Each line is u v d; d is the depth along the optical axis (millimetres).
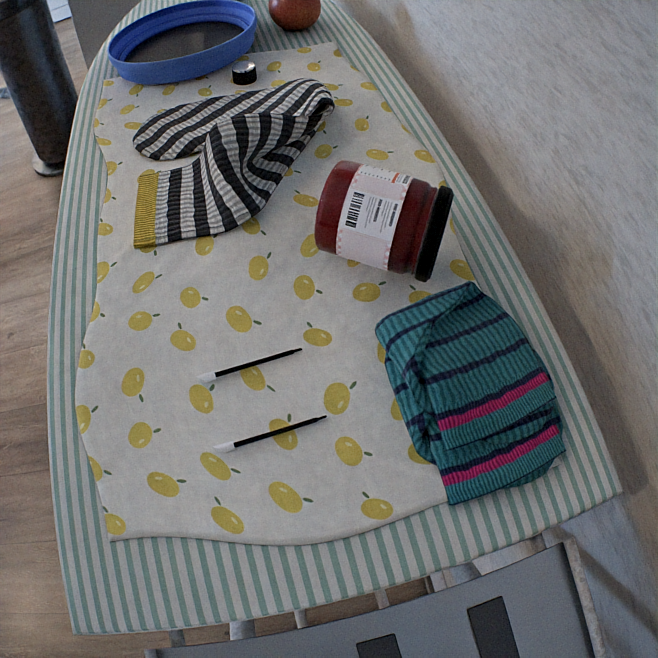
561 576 270
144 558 262
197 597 250
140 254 376
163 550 265
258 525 273
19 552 1028
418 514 275
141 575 256
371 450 296
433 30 480
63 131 1626
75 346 336
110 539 266
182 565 260
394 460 292
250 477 288
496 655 244
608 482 275
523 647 247
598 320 345
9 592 966
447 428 280
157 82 492
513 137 402
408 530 270
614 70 250
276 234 382
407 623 263
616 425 339
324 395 315
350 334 336
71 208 408
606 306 331
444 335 306
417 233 309
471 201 398
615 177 286
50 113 1534
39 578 997
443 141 439
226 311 348
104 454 294
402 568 258
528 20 317
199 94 485
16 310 1412
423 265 316
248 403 313
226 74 506
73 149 453
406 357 289
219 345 334
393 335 305
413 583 1011
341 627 263
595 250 331
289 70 505
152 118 459
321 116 410
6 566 1004
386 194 311
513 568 277
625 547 331
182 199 399
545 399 291
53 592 981
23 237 1572
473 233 380
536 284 430
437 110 539
